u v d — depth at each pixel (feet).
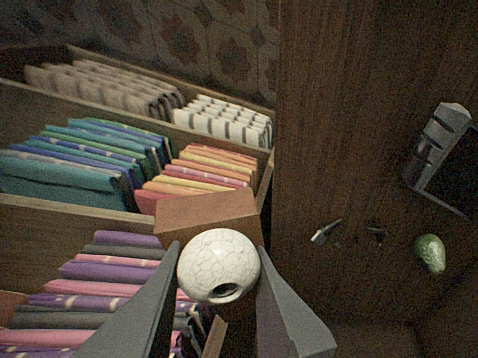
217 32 2.653
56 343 0.771
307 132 0.999
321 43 0.802
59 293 0.898
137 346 0.216
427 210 1.408
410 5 0.766
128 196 1.509
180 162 1.672
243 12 2.571
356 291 1.929
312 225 1.366
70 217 1.054
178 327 0.934
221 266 0.323
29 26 2.430
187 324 0.956
